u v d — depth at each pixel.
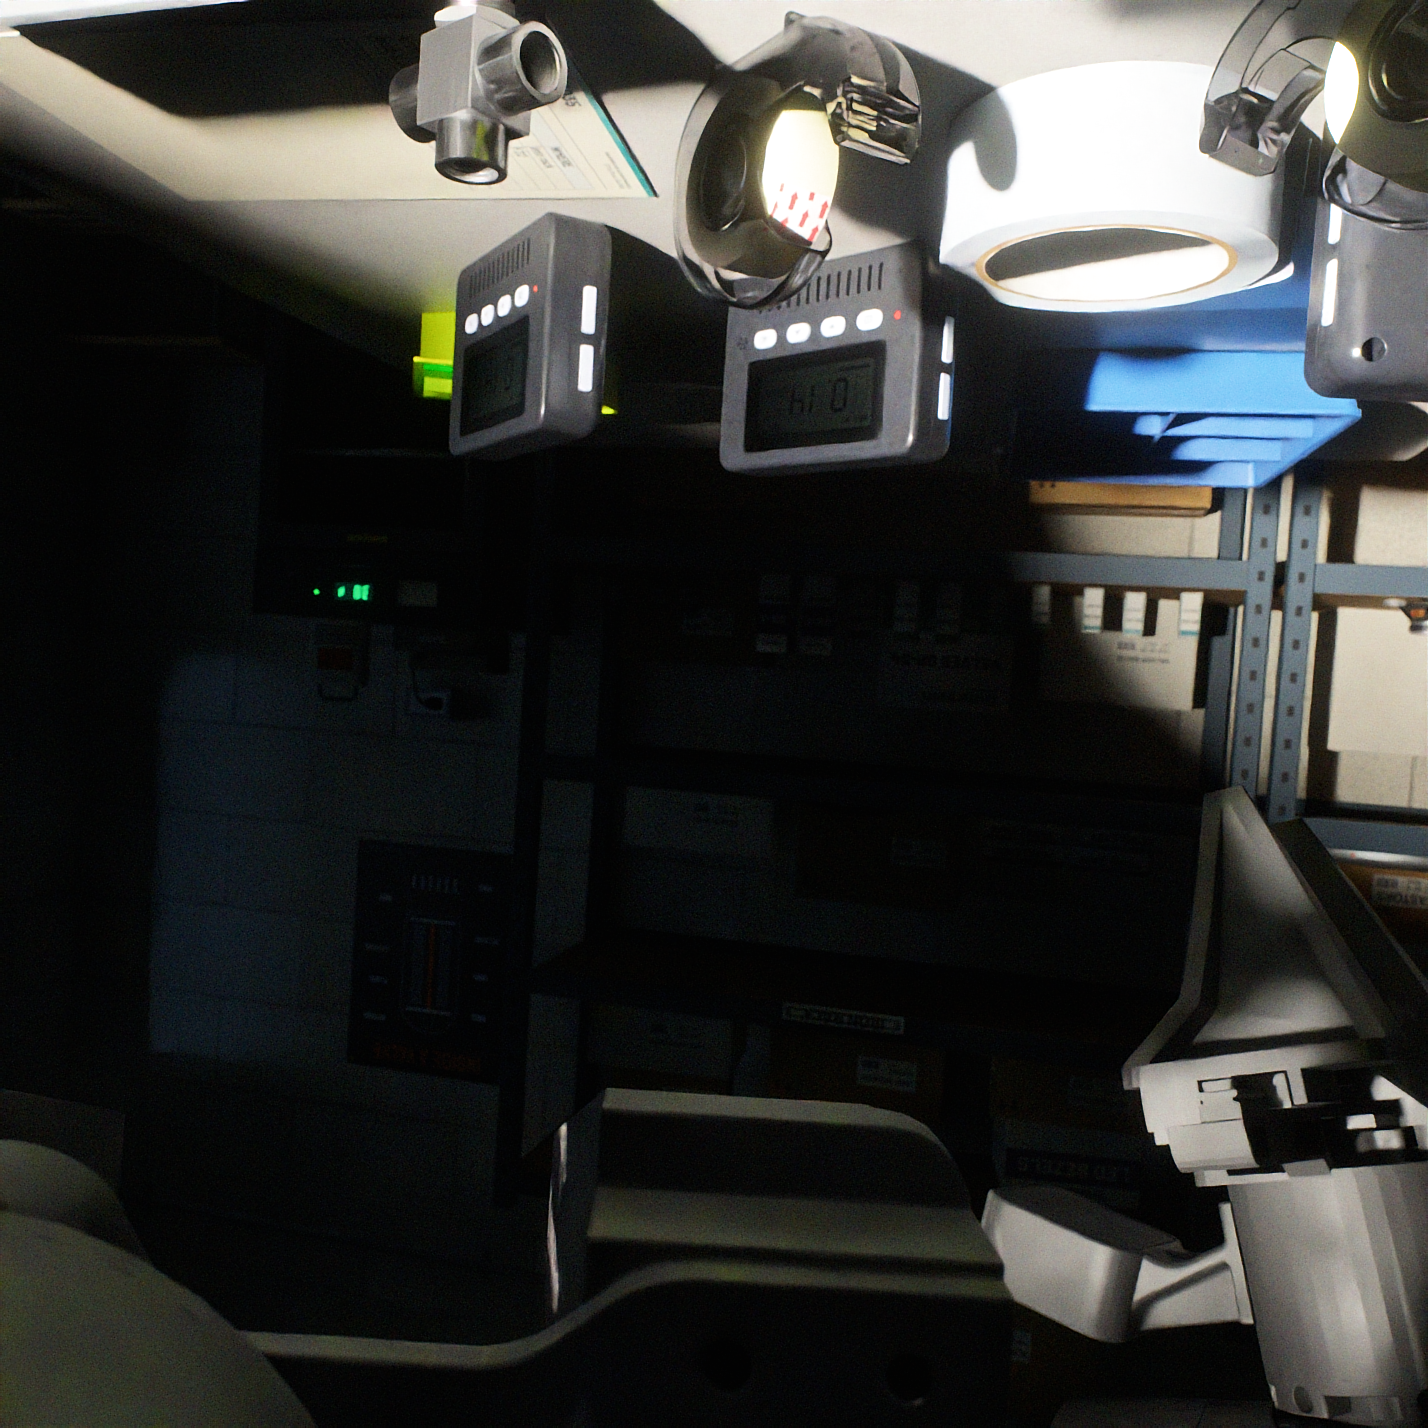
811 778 2.175
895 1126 0.102
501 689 2.803
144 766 3.045
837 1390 0.088
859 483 2.589
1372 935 0.382
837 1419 0.088
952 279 0.477
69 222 2.660
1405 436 0.912
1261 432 0.789
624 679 2.729
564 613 2.703
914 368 0.566
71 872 3.081
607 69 0.426
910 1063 2.217
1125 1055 2.053
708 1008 2.232
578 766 2.283
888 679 2.438
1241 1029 0.334
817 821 2.479
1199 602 2.104
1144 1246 0.368
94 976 3.097
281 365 2.404
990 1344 0.088
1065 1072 2.154
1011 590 2.298
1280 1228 0.329
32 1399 0.063
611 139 0.481
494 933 2.818
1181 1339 2.468
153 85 0.459
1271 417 0.788
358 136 0.493
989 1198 0.385
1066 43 0.390
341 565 2.379
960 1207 0.102
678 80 0.431
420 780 2.859
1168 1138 0.293
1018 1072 2.171
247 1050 2.991
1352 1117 0.326
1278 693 1.985
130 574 3.042
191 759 3.011
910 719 2.574
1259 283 0.460
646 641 2.540
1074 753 2.493
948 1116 2.574
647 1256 0.091
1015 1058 2.098
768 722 2.650
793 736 2.637
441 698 2.784
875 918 2.602
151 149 0.520
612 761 2.267
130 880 3.063
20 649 2.879
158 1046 3.054
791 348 0.618
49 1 0.335
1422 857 2.038
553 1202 0.155
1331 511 2.365
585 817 2.759
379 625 2.876
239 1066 2.998
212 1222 3.027
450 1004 2.850
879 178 0.504
